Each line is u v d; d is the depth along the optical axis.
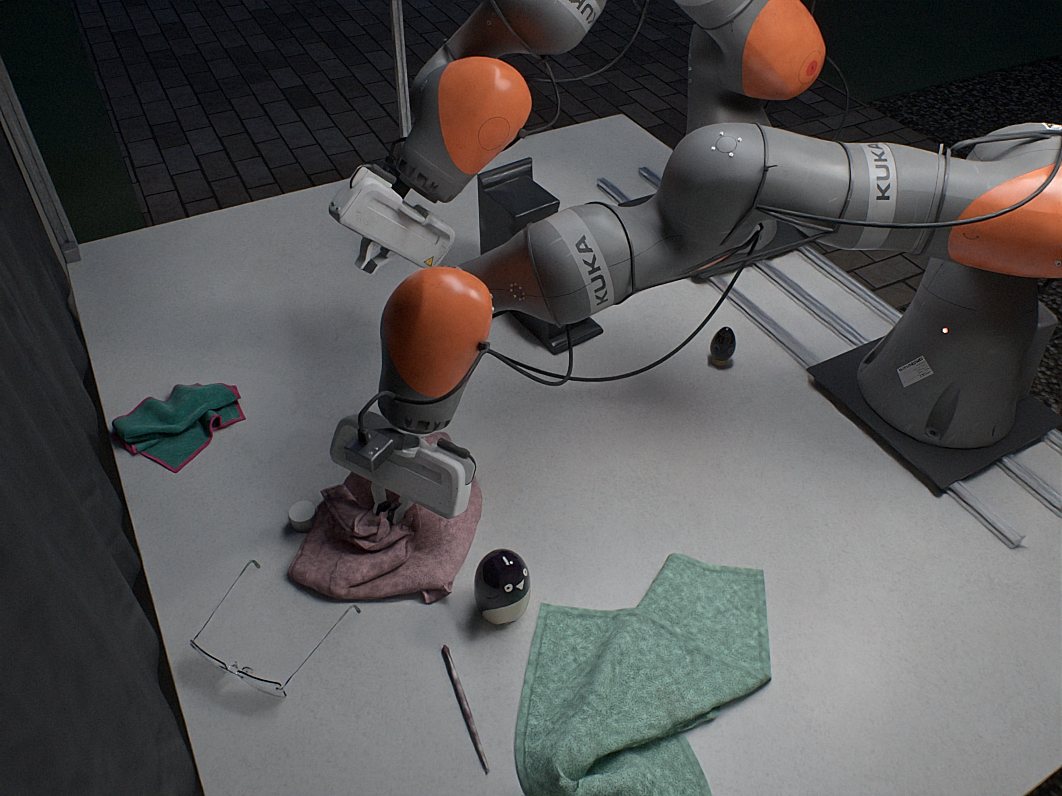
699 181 0.984
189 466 1.200
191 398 1.254
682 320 1.474
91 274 1.525
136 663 0.837
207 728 0.925
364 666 0.985
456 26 4.450
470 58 1.107
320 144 3.467
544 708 0.947
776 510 1.172
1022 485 1.213
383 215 1.143
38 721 0.464
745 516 1.163
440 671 0.983
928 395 1.210
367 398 1.311
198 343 1.394
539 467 1.218
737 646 1.011
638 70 4.098
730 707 0.961
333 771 0.896
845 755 0.923
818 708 0.962
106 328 1.416
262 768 0.895
